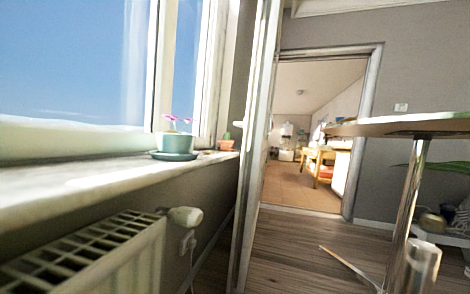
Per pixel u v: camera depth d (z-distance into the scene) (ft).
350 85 8.896
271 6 1.734
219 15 2.415
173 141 1.160
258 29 1.692
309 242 3.378
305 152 10.514
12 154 0.680
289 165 15.463
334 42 4.189
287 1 4.208
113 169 0.770
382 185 4.141
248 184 1.928
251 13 3.708
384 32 3.913
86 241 0.774
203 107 2.465
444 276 2.681
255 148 1.885
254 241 3.290
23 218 0.374
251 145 1.886
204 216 2.529
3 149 0.656
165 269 1.668
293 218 4.427
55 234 0.750
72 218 0.807
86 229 0.783
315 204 5.597
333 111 11.157
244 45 3.486
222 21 2.664
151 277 0.898
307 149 9.994
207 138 2.572
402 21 3.812
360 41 4.046
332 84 9.037
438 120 1.125
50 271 0.545
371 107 4.165
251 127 1.876
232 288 2.084
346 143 8.414
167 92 1.600
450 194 3.811
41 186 0.484
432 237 3.131
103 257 0.608
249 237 1.983
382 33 3.924
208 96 2.453
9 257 0.622
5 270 0.527
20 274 0.517
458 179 3.756
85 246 0.661
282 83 9.377
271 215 4.523
